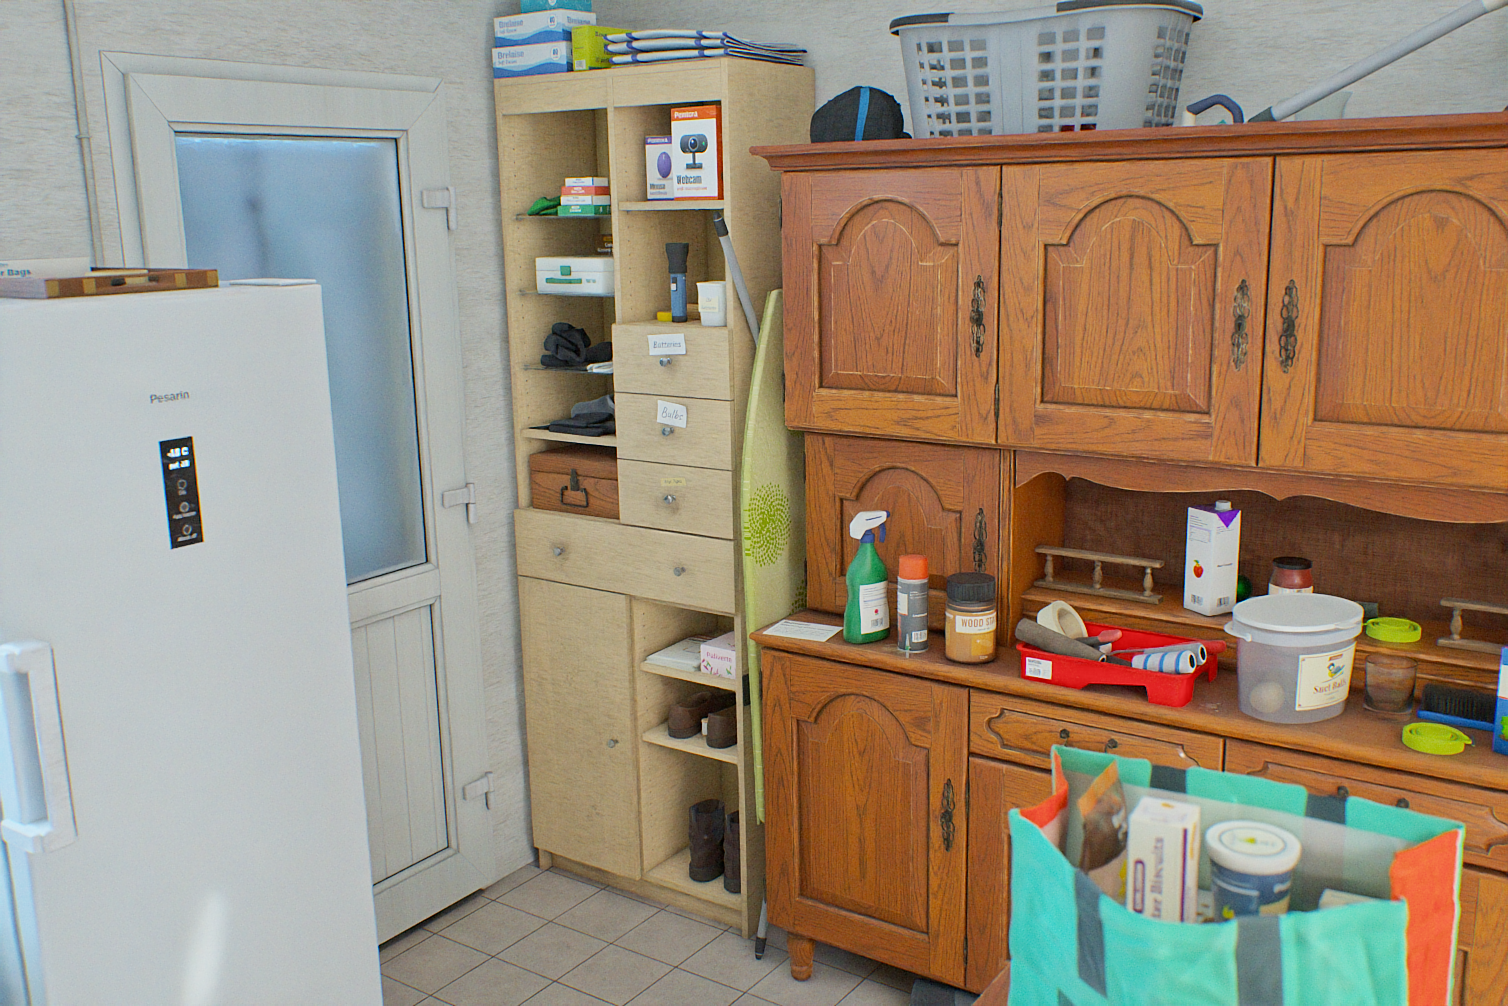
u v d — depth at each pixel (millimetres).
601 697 3576
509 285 3515
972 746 2835
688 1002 3204
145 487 2062
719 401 3185
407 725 3469
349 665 2412
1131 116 2612
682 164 3164
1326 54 2680
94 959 2075
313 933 2409
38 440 1923
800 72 3260
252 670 2250
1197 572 2811
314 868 2396
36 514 1932
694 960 3380
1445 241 2276
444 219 3365
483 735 3690
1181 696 2579
